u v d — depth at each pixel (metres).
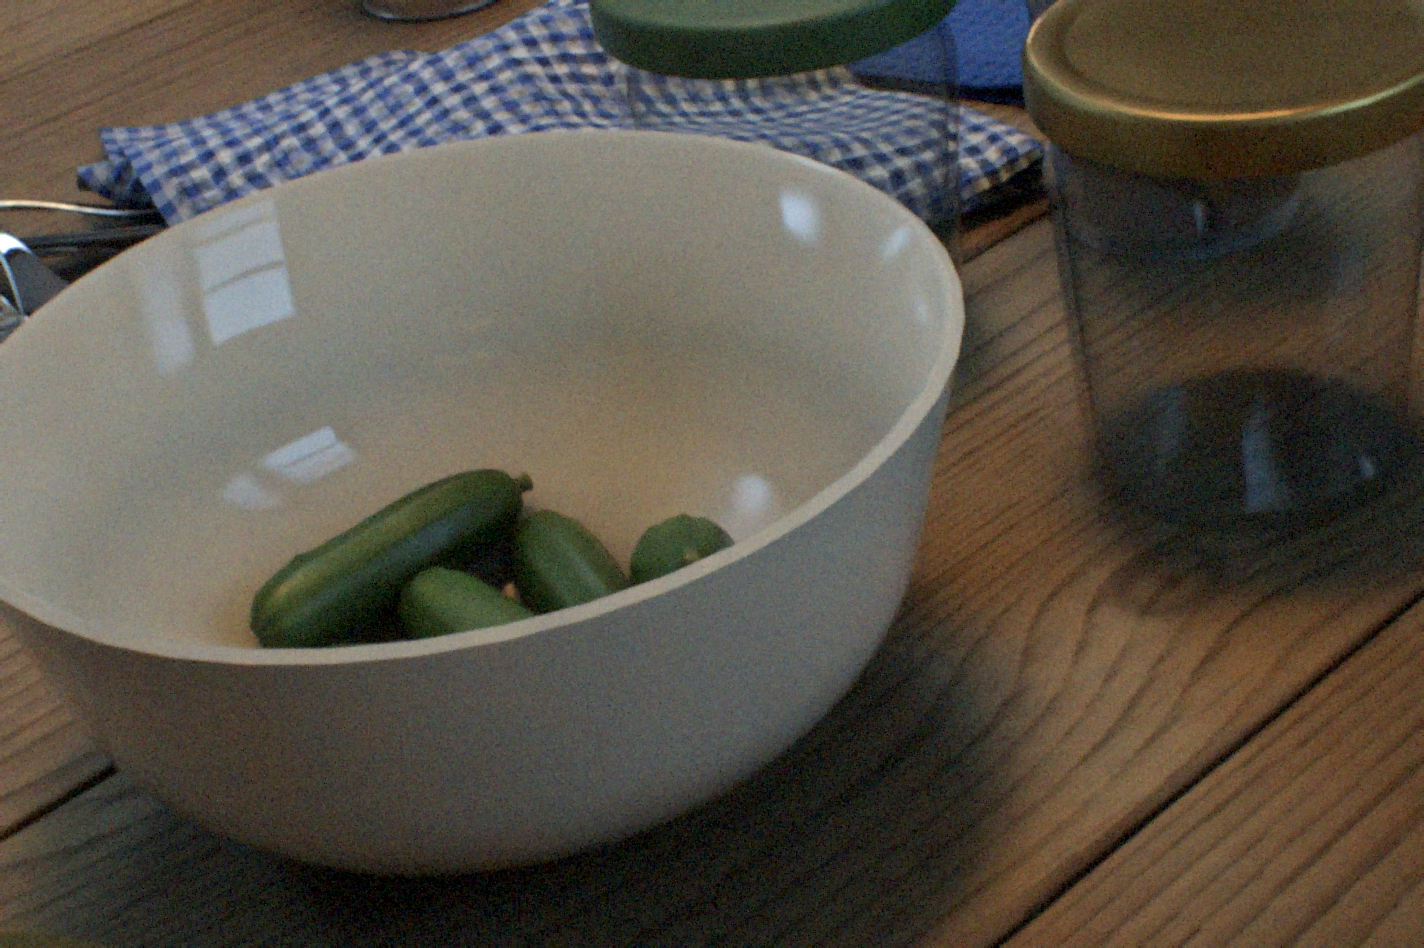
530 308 0.550
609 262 0.543
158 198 0.692
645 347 0.546
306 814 0.415
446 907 0.464
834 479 0.512
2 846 0.498
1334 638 0.496
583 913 0.458
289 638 0.501
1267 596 0.511
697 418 0.542
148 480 0.517
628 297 0.544
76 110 0.826
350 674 0.385
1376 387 0.573
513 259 0.547
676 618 0.393
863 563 0.423
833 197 0.504
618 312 0.546
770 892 0.456
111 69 0.853
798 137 0.664
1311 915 0.432
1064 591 0.522
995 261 0.650
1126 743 0.478
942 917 0.444
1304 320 0.603
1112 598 0.518
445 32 0.840
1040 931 0.438
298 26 0.864
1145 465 0.559
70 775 0.515
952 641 0.513
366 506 0.545
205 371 0.529
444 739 0.397
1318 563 0.518
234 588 0.523
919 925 0.443
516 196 0.543
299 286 0.539
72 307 0.504
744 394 0.535
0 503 0.468
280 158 0.690
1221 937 0.430
